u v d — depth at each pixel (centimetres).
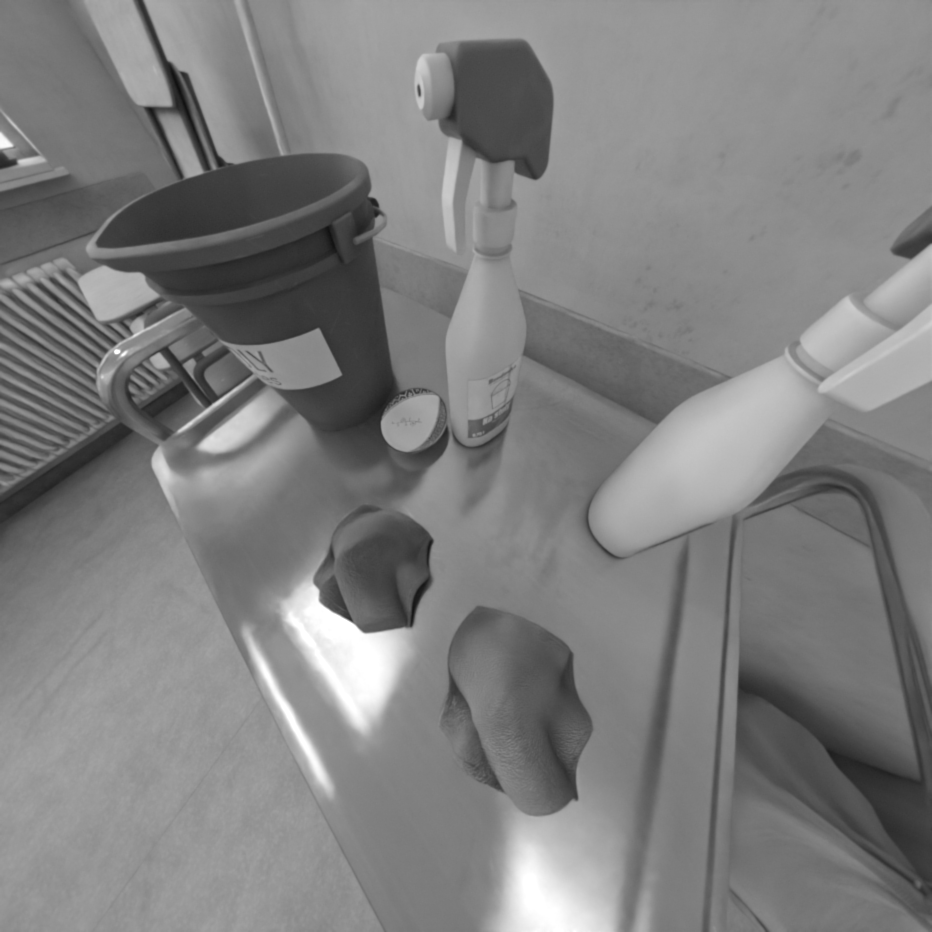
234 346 21.4
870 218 18.1
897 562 14.4
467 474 29.9
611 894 14.8
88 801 68.8
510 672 17.2
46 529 111.6
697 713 18.4
